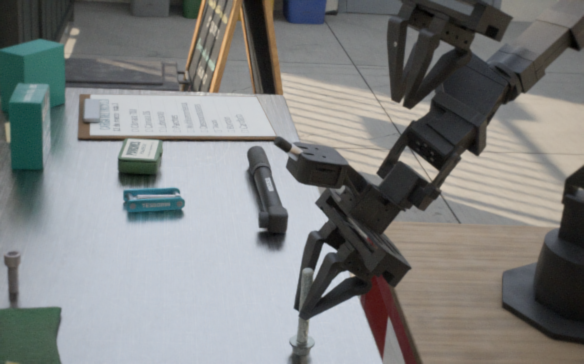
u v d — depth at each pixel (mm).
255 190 1344
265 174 1330
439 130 901
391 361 2580
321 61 5468
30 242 1142
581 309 1151
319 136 4253
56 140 1470
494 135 4448
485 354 1088
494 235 1395
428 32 858
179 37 5744
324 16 6352
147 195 1259
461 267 1290
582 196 1183
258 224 1223
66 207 1243
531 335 1135
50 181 1319
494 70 935
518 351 1099
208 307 1030
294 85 4974
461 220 3500
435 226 1409
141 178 1353
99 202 1266
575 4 987
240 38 5835
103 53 5277
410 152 4145
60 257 1112
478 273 1277
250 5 3624
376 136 4311
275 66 3416
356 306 1056
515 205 3673
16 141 1334
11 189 1284
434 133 903
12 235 1156
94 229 1188
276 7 6676
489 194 3758
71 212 1230
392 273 868
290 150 861
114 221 1214
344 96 4856
